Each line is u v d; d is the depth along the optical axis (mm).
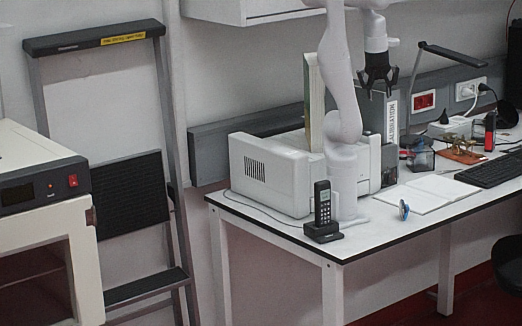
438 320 3809
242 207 2777
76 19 2541
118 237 2820
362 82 2730
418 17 3430
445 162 3116
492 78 3703
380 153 2806
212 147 2877
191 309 2896
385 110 2859
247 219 2716
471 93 3545
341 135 2500
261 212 2731
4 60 2434
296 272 3356
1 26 2113
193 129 2862
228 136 2847
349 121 2486
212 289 3118
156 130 2810
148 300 2955
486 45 3735
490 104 3851
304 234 2537
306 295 3421
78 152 2655
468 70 3593
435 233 3828
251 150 2758
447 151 3186
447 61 3600
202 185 2892
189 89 2850
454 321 3793
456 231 3685
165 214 2780
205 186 2987
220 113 2950
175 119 2799
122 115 2719
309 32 3103
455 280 4004
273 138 2866
